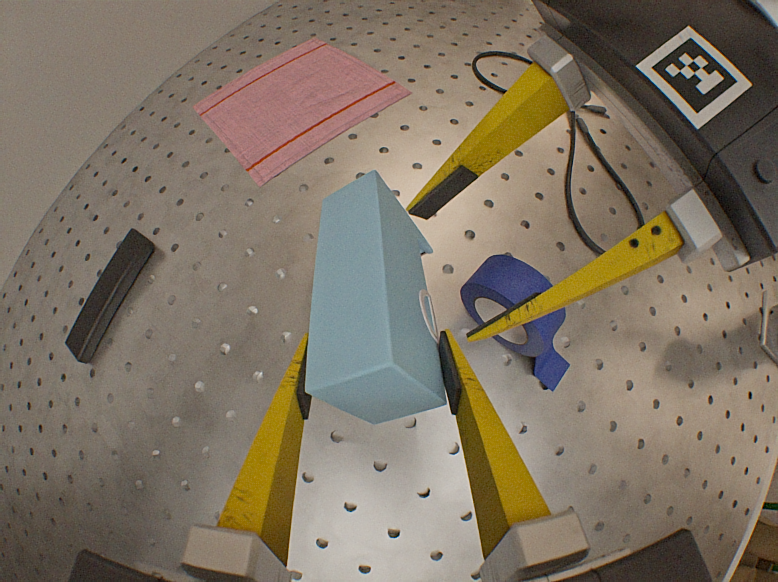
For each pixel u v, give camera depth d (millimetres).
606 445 292
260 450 80
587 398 311
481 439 83
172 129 463
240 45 541
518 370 325
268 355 338
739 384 294
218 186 413
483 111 444
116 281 348
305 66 493
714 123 51
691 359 314
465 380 105
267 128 443
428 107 447
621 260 85
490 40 517
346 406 115
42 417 309
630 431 294
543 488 283
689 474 266
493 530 68
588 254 365
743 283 343
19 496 261
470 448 94
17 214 367
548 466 290
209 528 55
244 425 314
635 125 84
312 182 407
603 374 318
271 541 63
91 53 344
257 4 572
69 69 325
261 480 71
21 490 265
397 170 408
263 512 63
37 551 232
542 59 94
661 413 297
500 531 63
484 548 72
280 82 481
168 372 333
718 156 51
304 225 386
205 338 345
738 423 276
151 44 438
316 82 475
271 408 94
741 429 277
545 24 97
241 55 525
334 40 522
